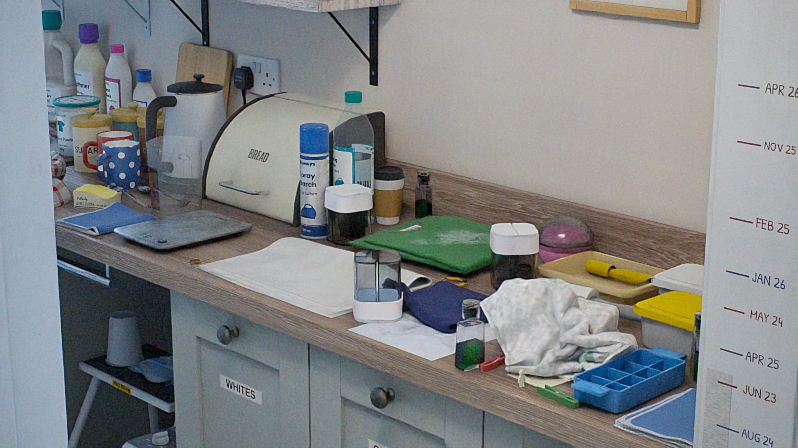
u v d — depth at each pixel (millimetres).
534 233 2442
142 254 2664
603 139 2611
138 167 3132
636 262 2507
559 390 2034
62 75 3825
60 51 3810
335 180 2809
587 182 2656
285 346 2408
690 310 2160
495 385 2051
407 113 2968
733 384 1654
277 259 2615
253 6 3268
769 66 1545
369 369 2262
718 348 1660
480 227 2746
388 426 2266
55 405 913
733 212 1612
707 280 1660
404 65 2949
